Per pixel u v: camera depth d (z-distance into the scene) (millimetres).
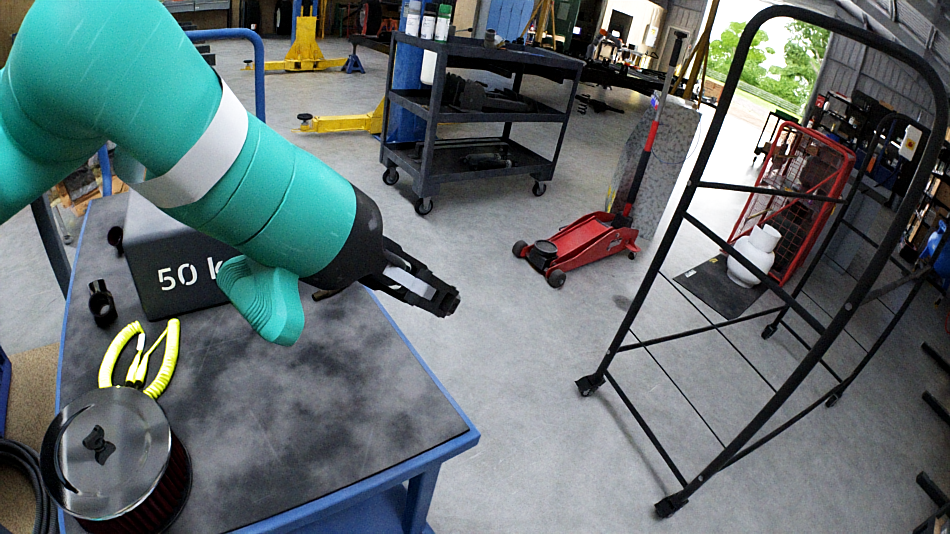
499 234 2188
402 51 2736
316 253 239
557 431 1241
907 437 1296
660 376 1503
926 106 5702
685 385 1479
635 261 2208
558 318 1701
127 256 483
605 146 4094
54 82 95
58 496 256
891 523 918
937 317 2572
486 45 2156
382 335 637
